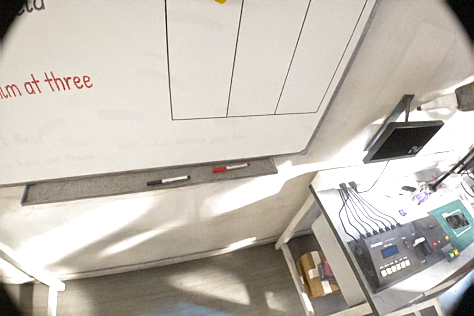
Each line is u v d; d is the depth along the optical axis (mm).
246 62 538
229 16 449
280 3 452
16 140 513
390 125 744
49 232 880
